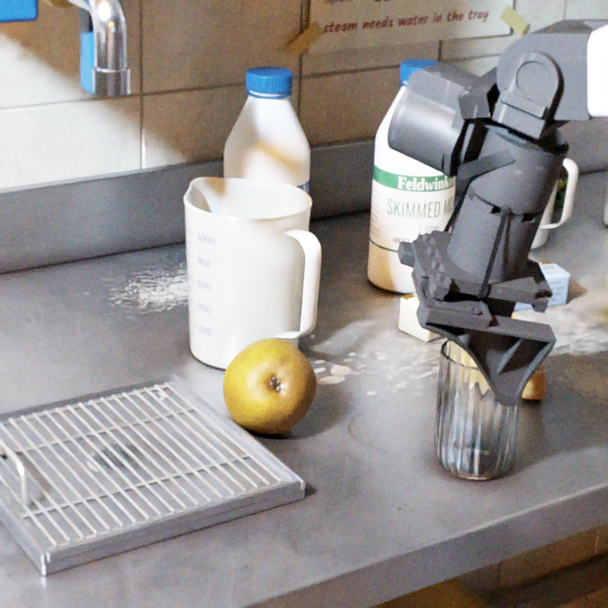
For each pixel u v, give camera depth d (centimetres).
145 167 147.9
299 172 129.5
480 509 101.2
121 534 93.3
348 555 94.8
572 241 156.9
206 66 147.4
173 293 137.5
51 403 110.9
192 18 144.4
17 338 126.2
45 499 98.2
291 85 128.1
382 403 116.7
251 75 127.1
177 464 103.6
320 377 121.0
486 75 93.8
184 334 128.5
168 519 95.2
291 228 116.9
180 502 97.6
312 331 130.3
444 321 94.6
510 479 105.5
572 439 112.0
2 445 98.0
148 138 146.8
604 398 119.2
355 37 155.8
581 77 87.2
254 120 127.8
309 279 115.7
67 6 96.4
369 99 161.0
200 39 145.8
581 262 150.6
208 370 121.5
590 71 86.8
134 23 141.0
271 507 100.0
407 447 109.6
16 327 128.5
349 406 116.0
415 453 108.7
